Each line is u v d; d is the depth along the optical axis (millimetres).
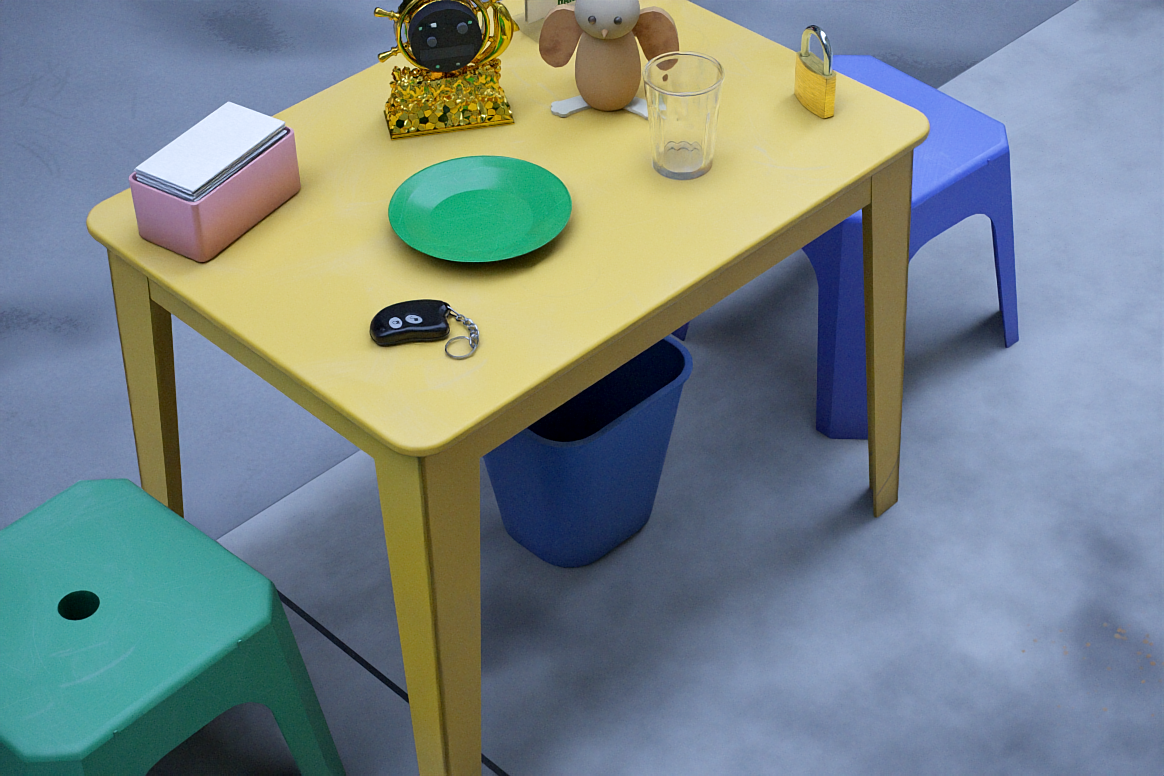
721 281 1766
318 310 1682
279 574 2106
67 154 2688
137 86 2809
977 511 2157
